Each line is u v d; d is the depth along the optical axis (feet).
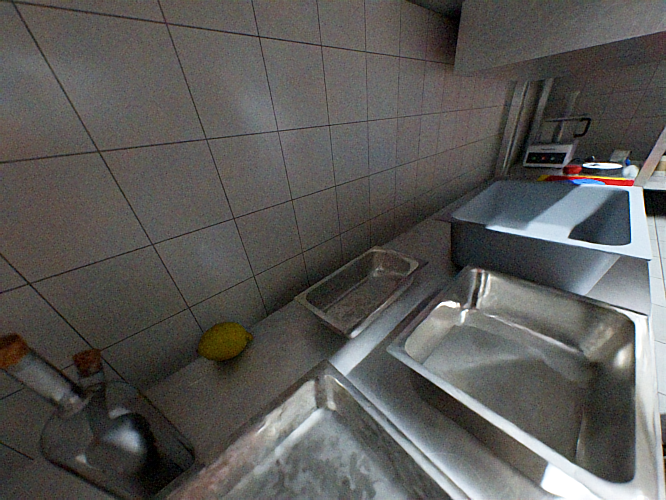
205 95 1.293
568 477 0.773
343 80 1.864
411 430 1.129
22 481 1.105
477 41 2.168
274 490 0.987
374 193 2.592
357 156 2.235
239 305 1.866
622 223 1.835
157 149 1.227
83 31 0.955
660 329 2.203
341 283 2.049
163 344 1.561
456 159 3.759
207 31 1.215
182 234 1.432
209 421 1.257
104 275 1.242
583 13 1.702
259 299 1.981
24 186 0.976
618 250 1.404
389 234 3.083
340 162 2.113
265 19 1.373
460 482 0.954
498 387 1.259
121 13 1.006
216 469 0.940
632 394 0.887
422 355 1.398
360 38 1.849
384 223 2.919
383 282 2.169
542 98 5.605
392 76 2.216
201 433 1.209
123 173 1.168
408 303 1.897
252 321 2.004
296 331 1.754
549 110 5.770
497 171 4.959
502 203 3.048
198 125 1.314
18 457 1.237
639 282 1.845
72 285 1.170
